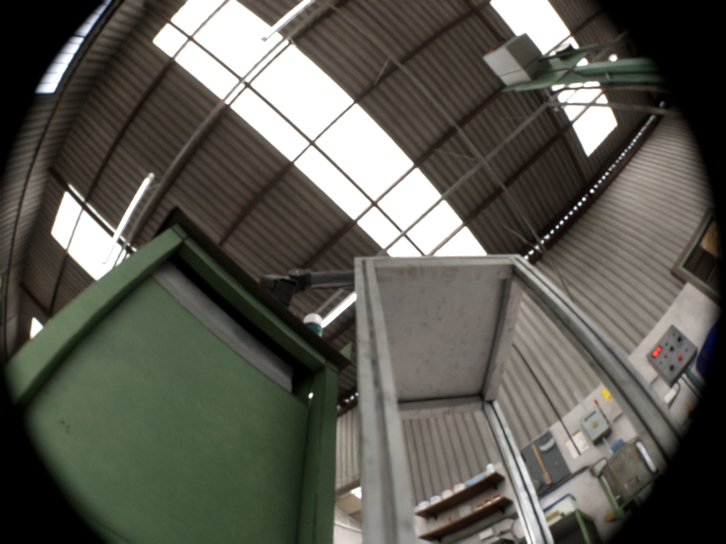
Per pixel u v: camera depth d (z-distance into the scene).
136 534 0.238
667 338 1.522
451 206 4.274
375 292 0.590
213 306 0.746
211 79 3.193
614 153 4.024
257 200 3.892
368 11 3.006
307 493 0.509
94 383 0.352
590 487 1.735
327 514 0.469
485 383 0.872
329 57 3.270
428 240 4.497
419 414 0.874
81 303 0.371
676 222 2.490
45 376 0.269
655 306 2.343
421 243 4.485
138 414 0.387
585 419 2.170
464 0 2.835
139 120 3.238
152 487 0.317
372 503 0.230
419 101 3.609
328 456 0.594
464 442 3.307
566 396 2.692
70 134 3.039
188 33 2.751
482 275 0.714
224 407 0.545
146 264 0.554
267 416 0.615
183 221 0.731
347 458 4.570
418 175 4.064
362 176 3.992
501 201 4.304
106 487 0.257
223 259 0.771
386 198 4.168
